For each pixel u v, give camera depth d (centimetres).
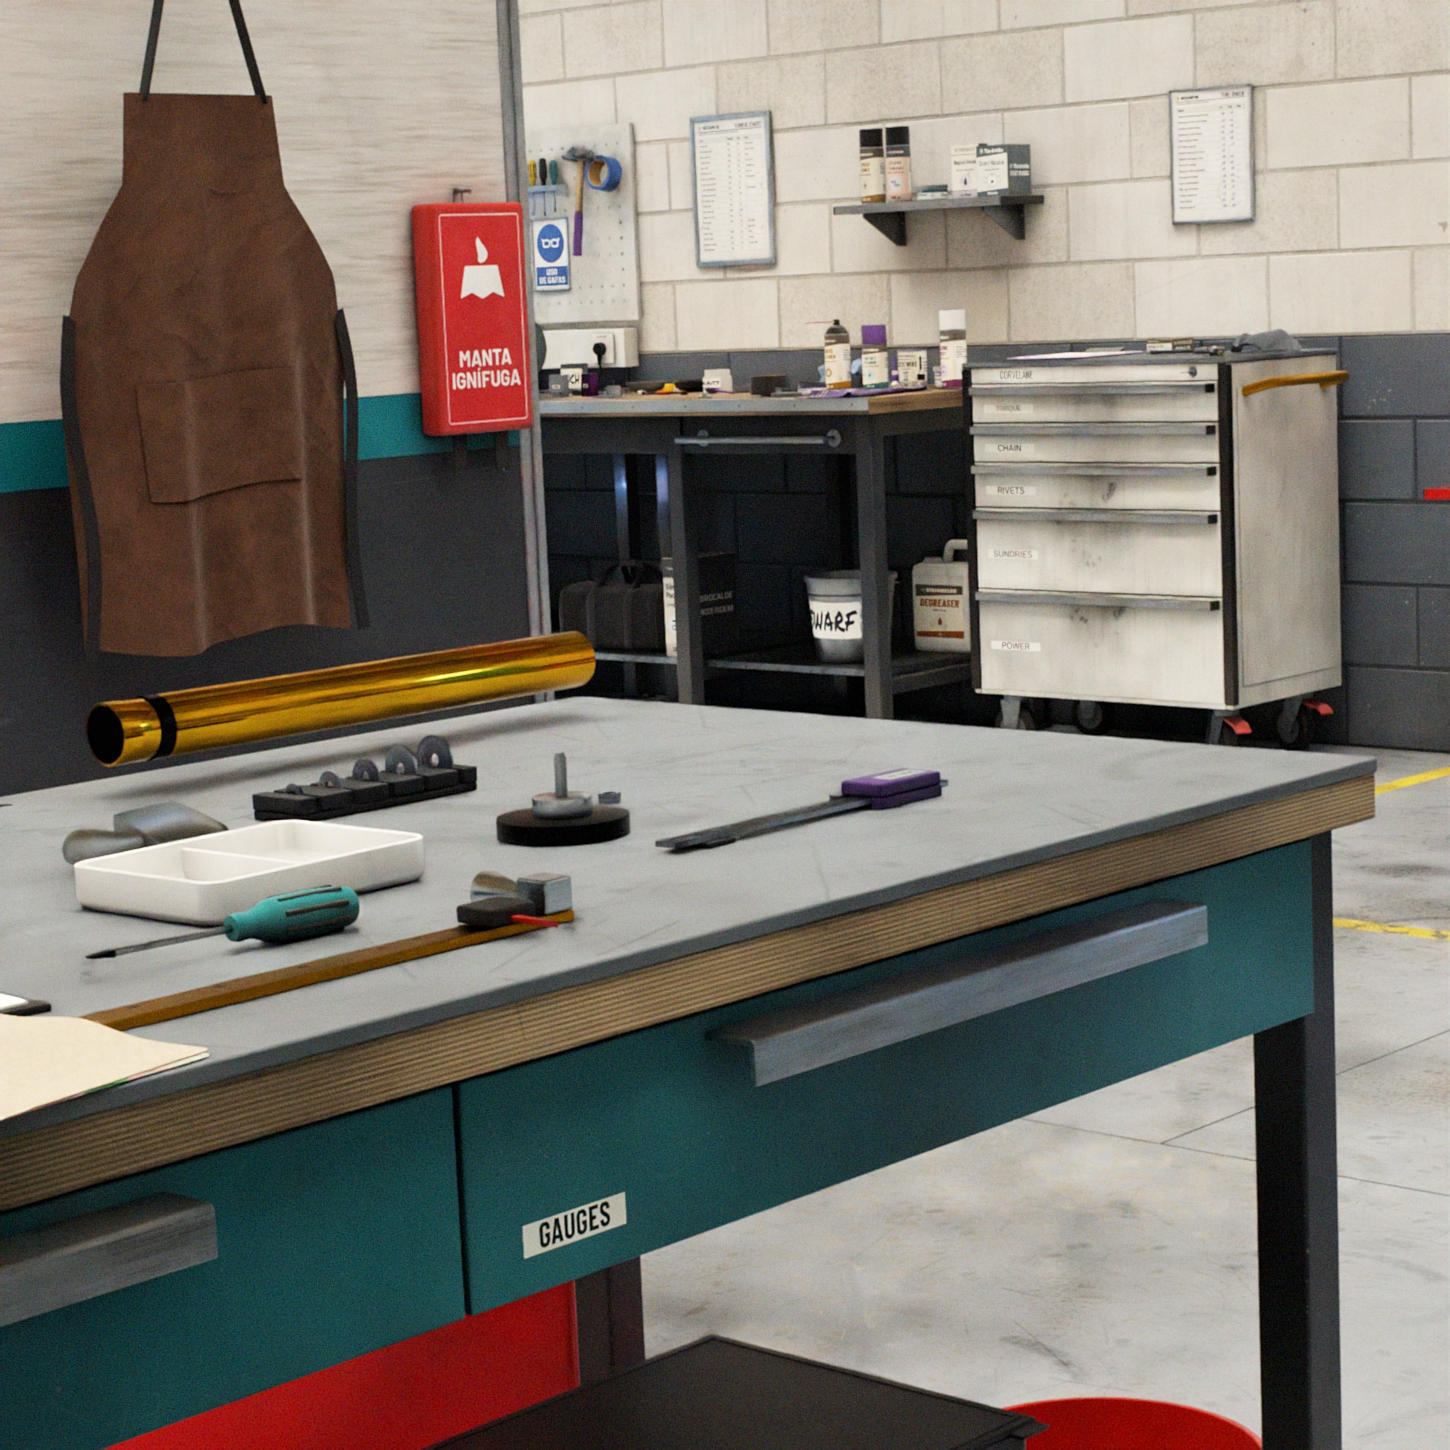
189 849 177.4
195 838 178.6
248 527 385.1
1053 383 757.6
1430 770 734.6
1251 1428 324.4
